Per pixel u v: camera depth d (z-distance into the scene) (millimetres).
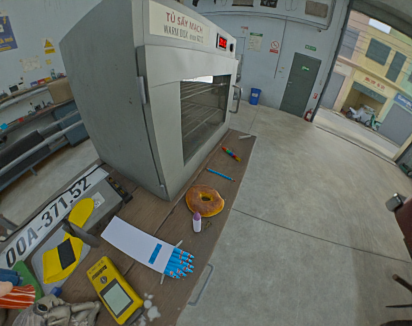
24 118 981
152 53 138
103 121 268
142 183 363
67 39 152
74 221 232
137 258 217
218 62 319
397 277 314
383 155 2897
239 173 462
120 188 337
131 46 126
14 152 377
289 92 3673
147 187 362
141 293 179
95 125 305
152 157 254
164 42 163
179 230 298
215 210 326
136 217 308
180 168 342
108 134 293
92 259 204
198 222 257
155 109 191
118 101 200
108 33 121
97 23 113
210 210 322
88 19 111
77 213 248
